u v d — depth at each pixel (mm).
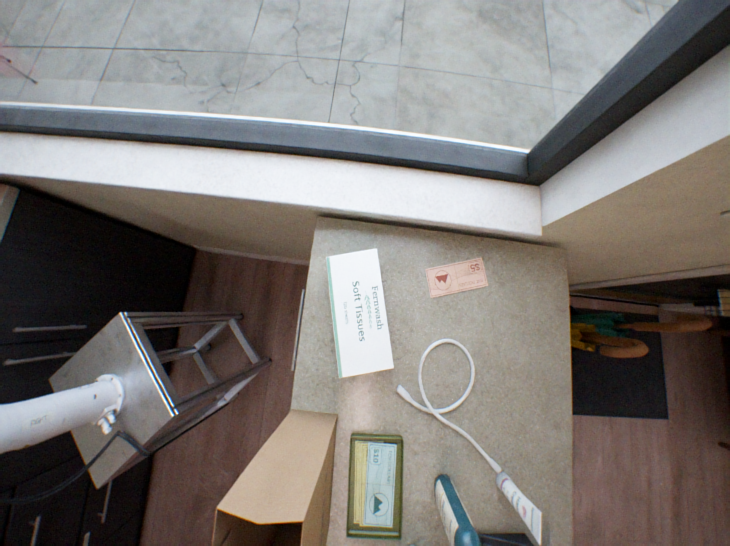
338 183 541
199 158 552
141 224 1030
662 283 996
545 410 521
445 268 578
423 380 534
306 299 566
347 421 517
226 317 1241
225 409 1333
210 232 1010
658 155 297
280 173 545
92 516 909
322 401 524
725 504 1232
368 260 497
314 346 546
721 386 1358
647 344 1402
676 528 1213
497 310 563
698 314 1443
